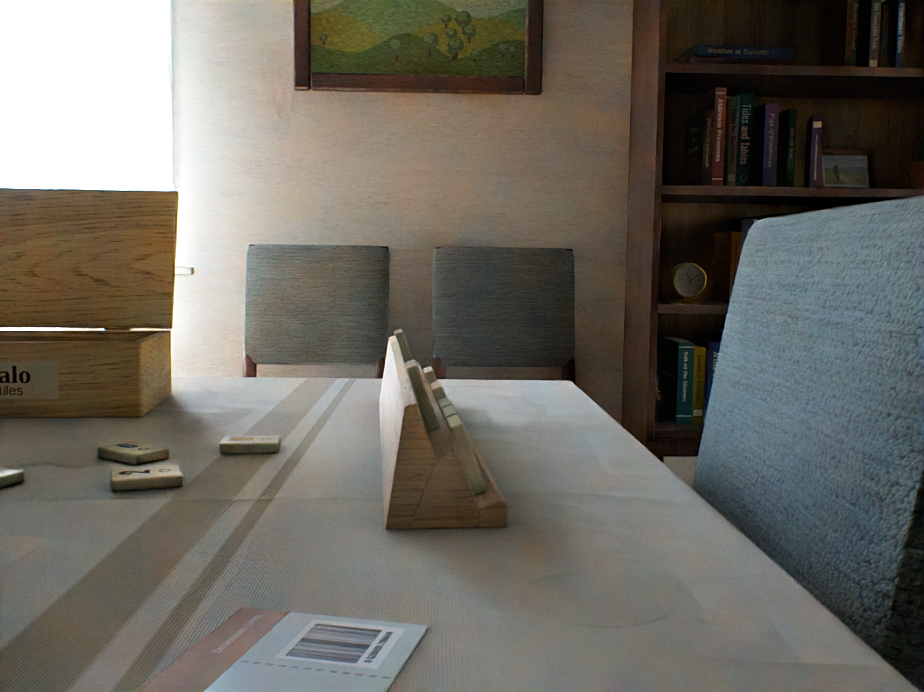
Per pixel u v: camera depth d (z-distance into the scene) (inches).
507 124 96.09
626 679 11.41
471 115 95.91
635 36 93.29
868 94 93.24
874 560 18.72
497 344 93.72
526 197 96.80
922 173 89.00
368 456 24.25
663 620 13.32
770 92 92.89
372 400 34.04
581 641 12.54
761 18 94.72
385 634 12.58
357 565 15.54
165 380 33.57
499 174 96.51
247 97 95.13
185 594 14.09
